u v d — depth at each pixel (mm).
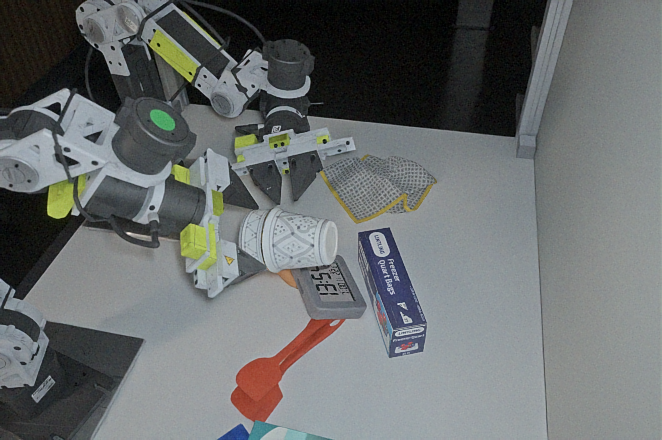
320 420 819
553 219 952
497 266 1021
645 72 593
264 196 1177
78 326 942
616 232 616
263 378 814
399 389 851
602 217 675
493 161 1239
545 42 1097
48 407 826
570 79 968
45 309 979
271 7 3770
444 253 1047
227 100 870
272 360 841
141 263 1050
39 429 802
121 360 891
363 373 872
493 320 936
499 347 899
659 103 541
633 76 631
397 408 829
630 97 631
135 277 1026
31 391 790
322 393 850
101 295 998
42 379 803
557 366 793
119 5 839
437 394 843
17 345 722
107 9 855
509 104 2851
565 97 990
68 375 858
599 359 616
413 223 1107
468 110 2822
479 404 830
